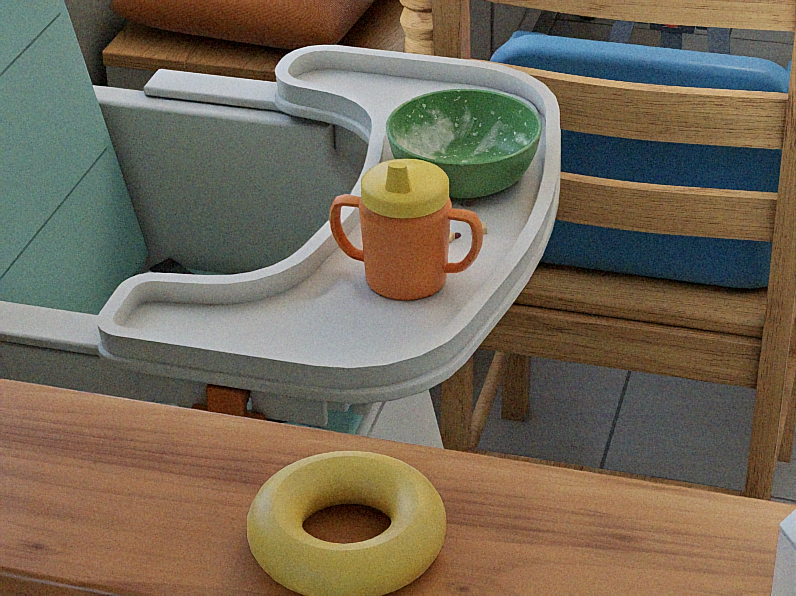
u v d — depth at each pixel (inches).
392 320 57.30
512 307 82.26
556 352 82.63
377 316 57.49
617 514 41.08
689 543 40.26
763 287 81.66
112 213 71.21
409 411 70.58
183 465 42.71
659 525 40.76
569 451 100.84
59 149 67.80
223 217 72.75
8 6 65.08
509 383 101.82
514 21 130.86
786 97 72.24
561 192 77.12
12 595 40.18
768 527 40.65
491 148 65.32
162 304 58.21
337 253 60.47
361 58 70.52
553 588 39.17
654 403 104.20
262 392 55.89
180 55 100.10
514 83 68.89
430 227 56.70
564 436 101.91
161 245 74.31
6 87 64.69
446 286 58.79
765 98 72.21
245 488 42.00
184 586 39.39
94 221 69.90
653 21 70.56
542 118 67.71
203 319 57.50
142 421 44.08
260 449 43.15
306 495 40.38
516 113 64.85
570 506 41.32
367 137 66.94
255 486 42.06
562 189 77.02
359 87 69.90
